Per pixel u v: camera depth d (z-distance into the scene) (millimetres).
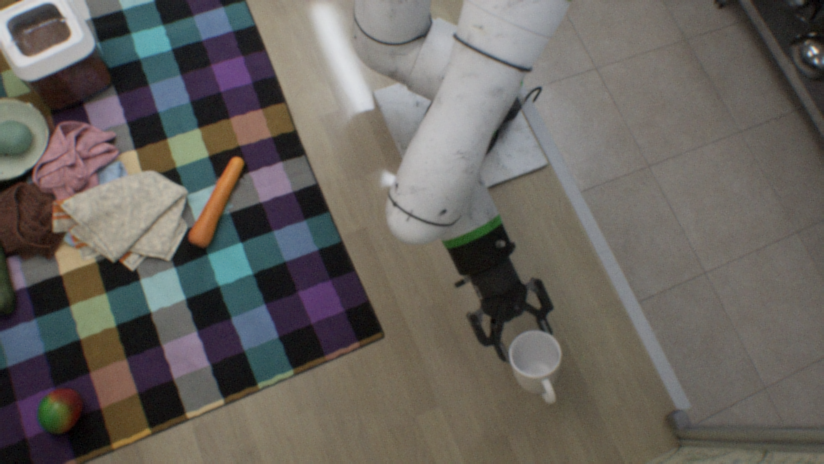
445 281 1197
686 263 2154
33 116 1155
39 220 1095
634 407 1168
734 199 2252
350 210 1217
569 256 1242
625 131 2281
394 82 1311
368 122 1277
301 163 1231
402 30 994
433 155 821
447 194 841
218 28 1296
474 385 1146
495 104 797
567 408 1153
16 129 1110
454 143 811
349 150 1253
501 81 776
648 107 2323
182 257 1150
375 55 1062
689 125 2322
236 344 1116
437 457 1101
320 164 1237
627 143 2267
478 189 980
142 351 1093
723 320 2108
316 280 1167
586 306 1216
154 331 1106
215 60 1276
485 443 1117
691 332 2082
